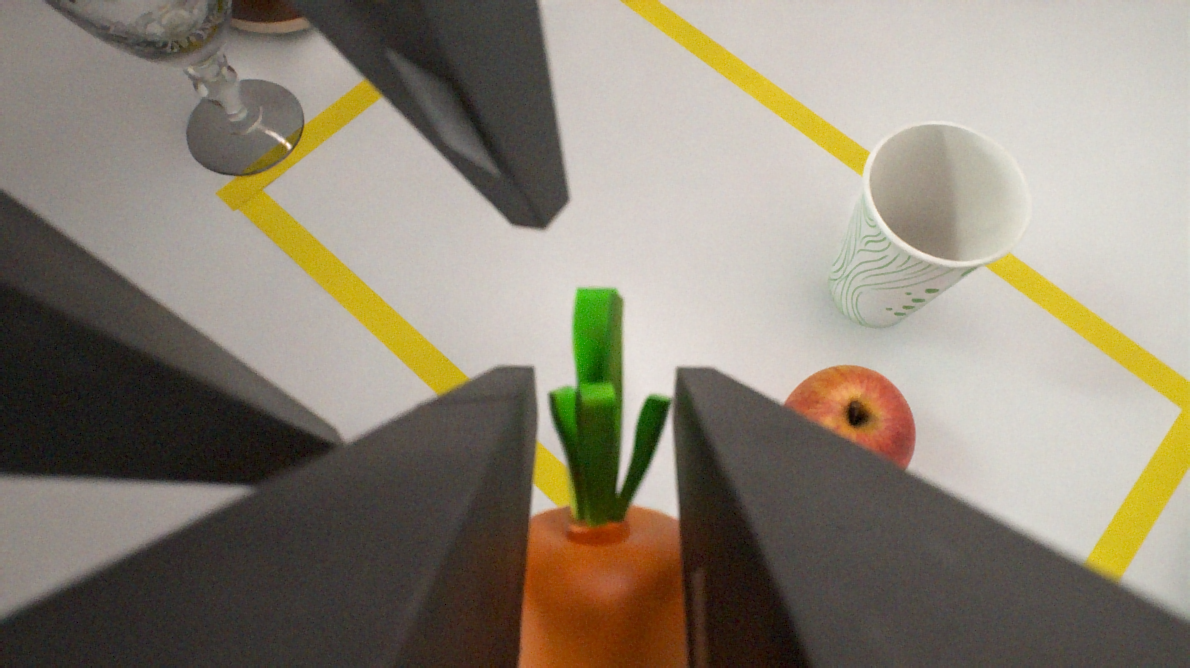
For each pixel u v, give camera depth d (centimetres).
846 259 43.3
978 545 5.0
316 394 44.7
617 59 53.9
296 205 49.1
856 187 50.8
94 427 6.1
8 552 41.1
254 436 7.5
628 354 46.2
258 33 53.8
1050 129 52.9
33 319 5.3
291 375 45.1
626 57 54.0
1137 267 49.3
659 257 48.5
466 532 5.7
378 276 47.5
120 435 6.3
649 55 54.1
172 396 6.5
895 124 52.6
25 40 53.0
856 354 46.6
